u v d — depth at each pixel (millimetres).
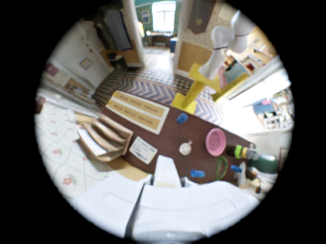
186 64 1124
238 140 213
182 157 201
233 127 1049
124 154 196
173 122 243
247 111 1237
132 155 197
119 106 257
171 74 1468
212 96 1266
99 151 104
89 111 485
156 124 236
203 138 223
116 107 255
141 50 1057
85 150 104
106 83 1399
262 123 1097
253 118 1153
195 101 1198
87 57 580
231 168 164
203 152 205
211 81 407
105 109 253
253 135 566
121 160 188
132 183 53
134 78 1404
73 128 124
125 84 1338
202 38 496
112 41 665
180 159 198
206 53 706
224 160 184
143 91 1258
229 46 136
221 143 201
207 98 1263
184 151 194
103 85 1378
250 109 1284
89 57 657
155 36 2017
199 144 216
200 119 249
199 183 158
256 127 1033
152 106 259
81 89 866
